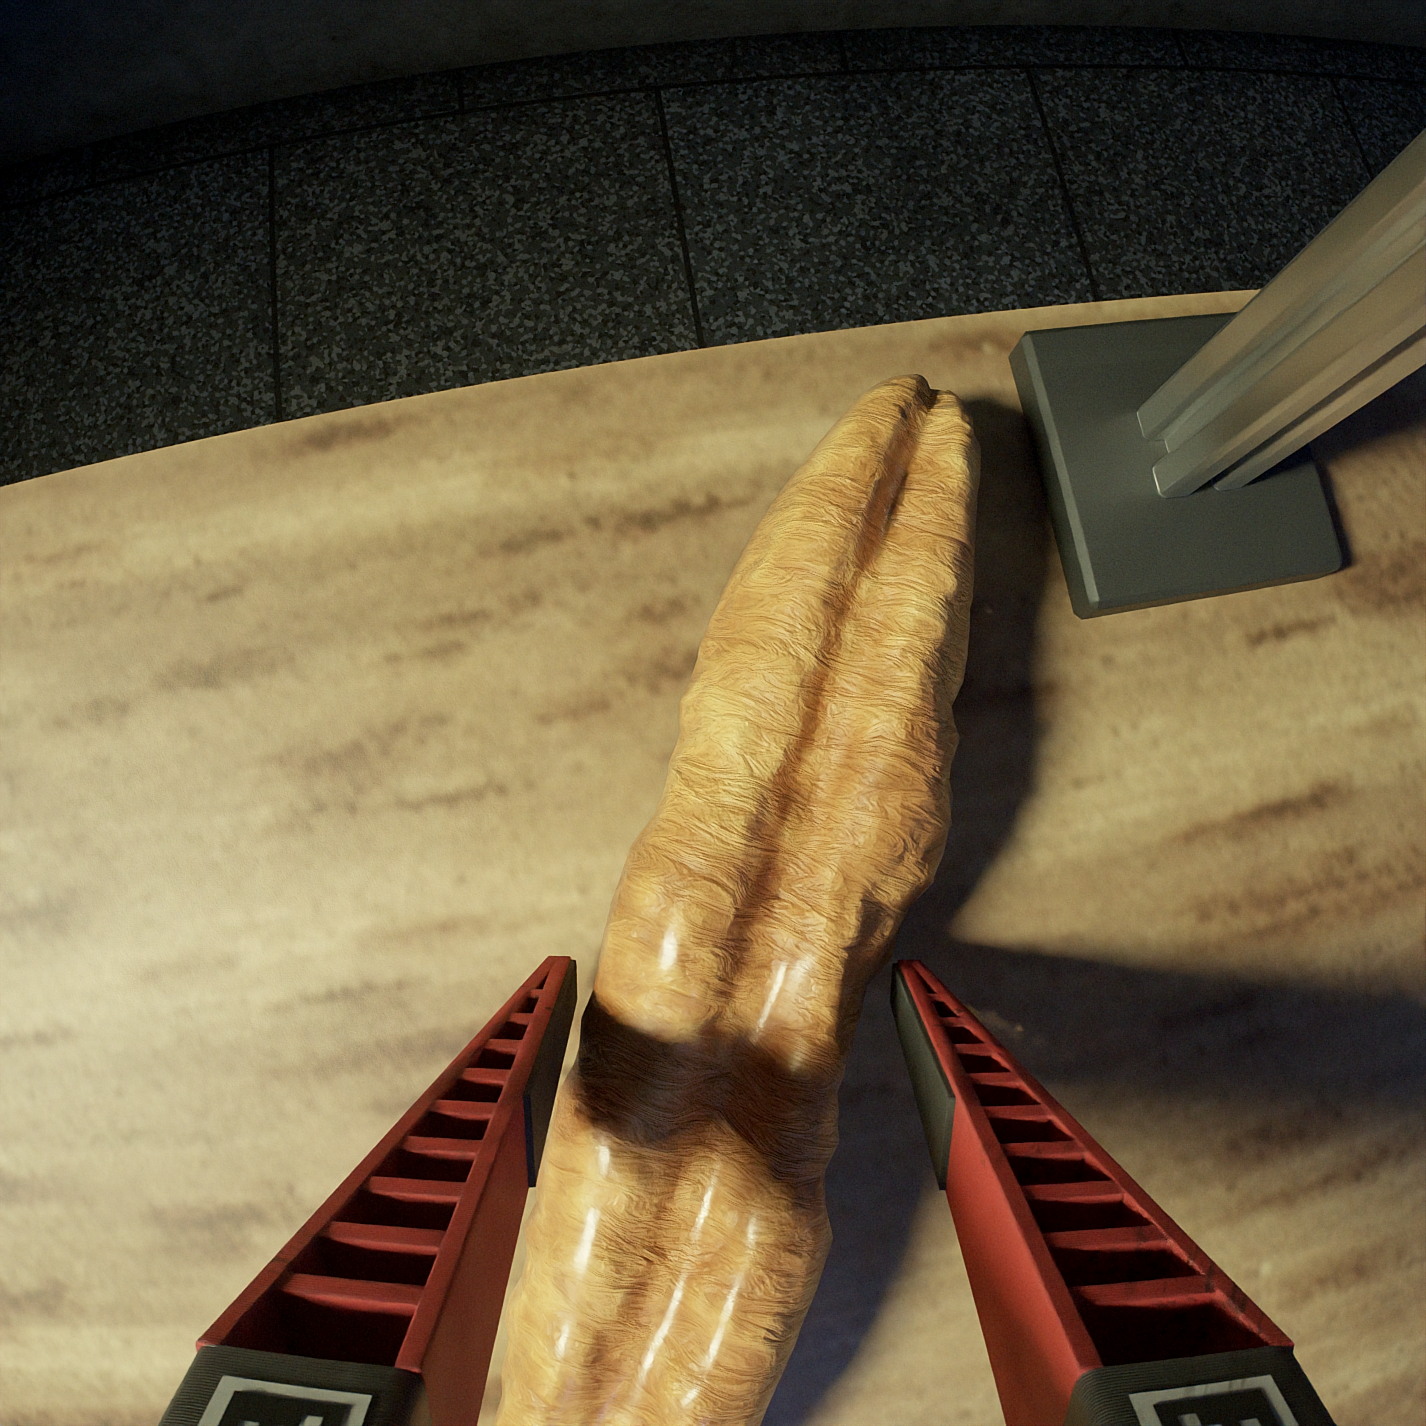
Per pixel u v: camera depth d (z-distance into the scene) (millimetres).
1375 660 230
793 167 1073
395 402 223
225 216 1030
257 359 1011
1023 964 216
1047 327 235
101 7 851
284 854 210
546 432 224
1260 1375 86
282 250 1028
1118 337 223
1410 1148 215
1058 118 1104
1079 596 220
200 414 1000
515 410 225
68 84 937
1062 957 216
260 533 218
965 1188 138
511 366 1025
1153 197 1098
